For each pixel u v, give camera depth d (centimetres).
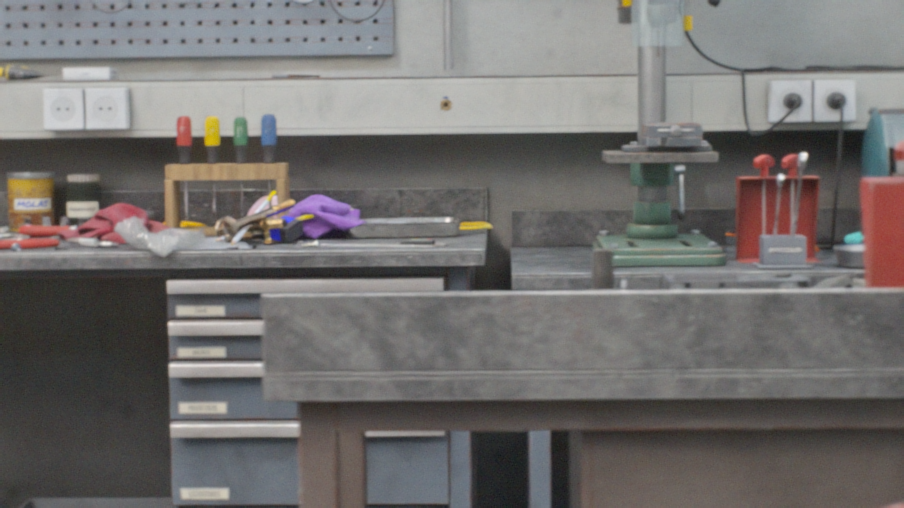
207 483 360.7
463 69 417.1
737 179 375.5
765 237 359.7
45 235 390.5
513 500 424.3
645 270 358.5
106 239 371.9
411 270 356.4
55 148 421.0
